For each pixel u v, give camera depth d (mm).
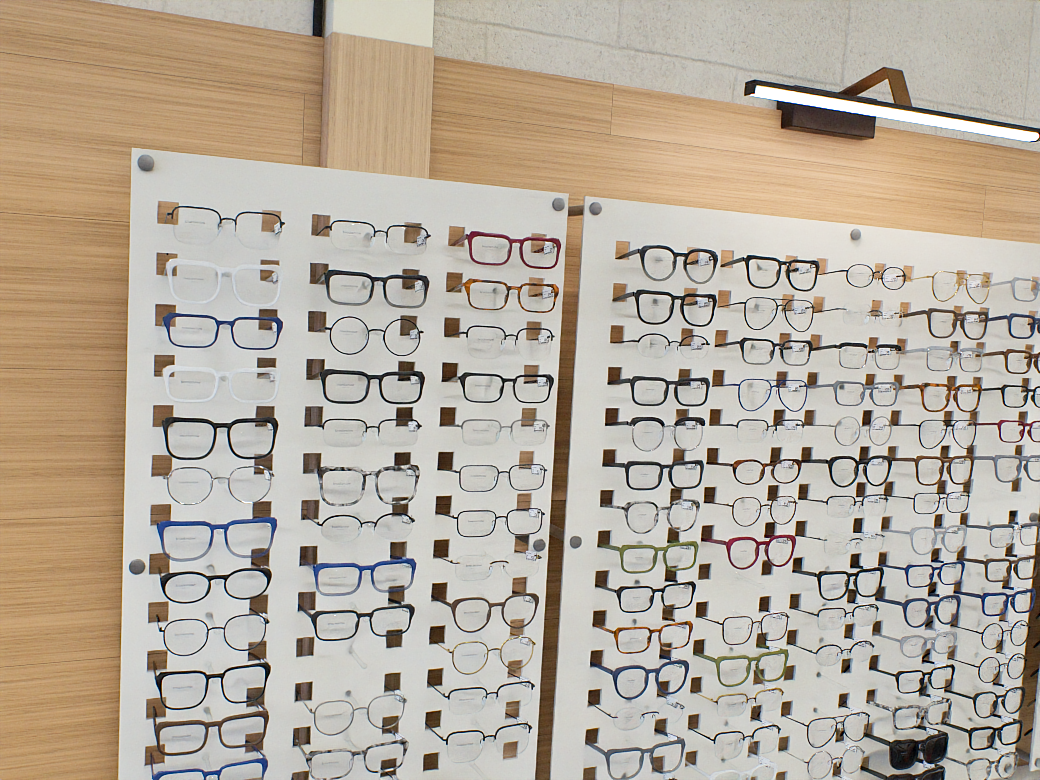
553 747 1525
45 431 1305
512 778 1494
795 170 1747
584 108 1571
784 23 1729
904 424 1713
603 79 1600
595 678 1543
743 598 1643
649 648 1578
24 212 1270
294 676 1343
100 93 1291
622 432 1519
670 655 1742
